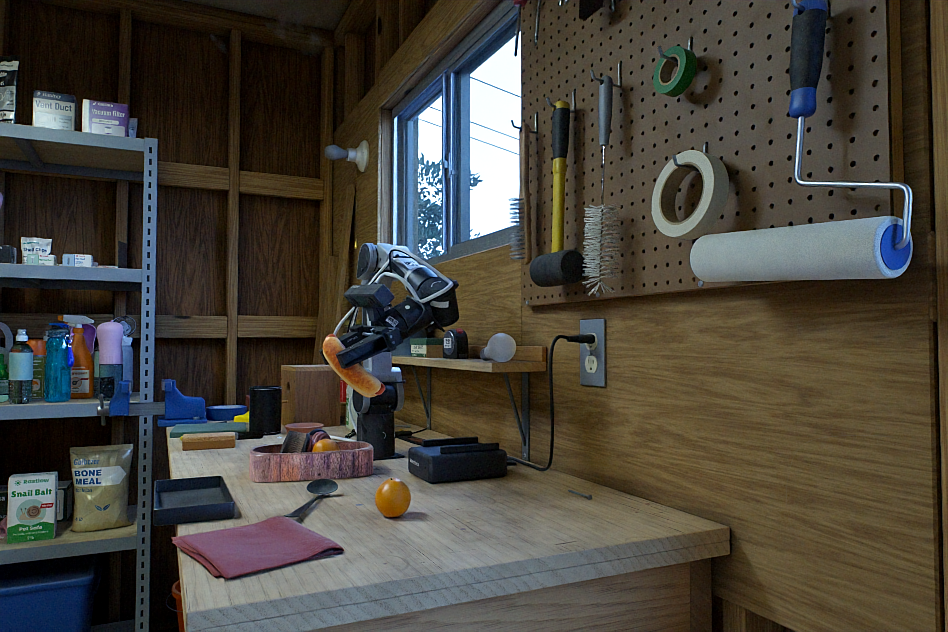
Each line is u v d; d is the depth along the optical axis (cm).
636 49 101.3
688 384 93.5
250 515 91.0
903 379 66.6
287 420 186.6
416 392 191.5
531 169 129.4
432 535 81.7
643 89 99.7
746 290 84.6
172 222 269.1
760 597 81.9
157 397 264.7
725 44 85.3
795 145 75.6
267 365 283.1
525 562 72.9
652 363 100.4
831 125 71.6
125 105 221.6
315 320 283.5
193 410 192.8
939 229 63.8
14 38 248.2
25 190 248.1
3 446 242.7
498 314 146.1
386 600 66.2
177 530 84.3
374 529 84.3
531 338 133.1
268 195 278.8
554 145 114.0
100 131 218.4
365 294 105.4
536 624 76.7
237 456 137.9
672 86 87.9
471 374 158.2
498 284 146.4
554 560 74.5
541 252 125.5
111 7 255.5
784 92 77.1
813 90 69.9
